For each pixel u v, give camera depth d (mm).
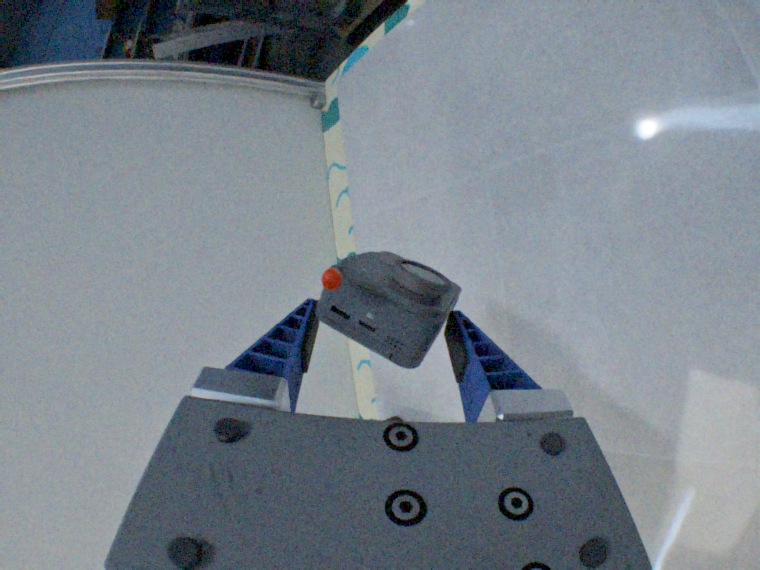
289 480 56
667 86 123
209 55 2729
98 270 262
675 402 141
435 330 115
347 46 1675
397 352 118
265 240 378
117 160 275
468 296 270
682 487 129
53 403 217
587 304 190
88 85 244
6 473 161
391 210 337
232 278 352
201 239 333
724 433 112
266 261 377
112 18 1889
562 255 201
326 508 52
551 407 85
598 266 181
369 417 415
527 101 202
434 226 292
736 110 93
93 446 237
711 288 124
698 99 110
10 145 190
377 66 326
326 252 426
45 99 212
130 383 273
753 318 102
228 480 53
